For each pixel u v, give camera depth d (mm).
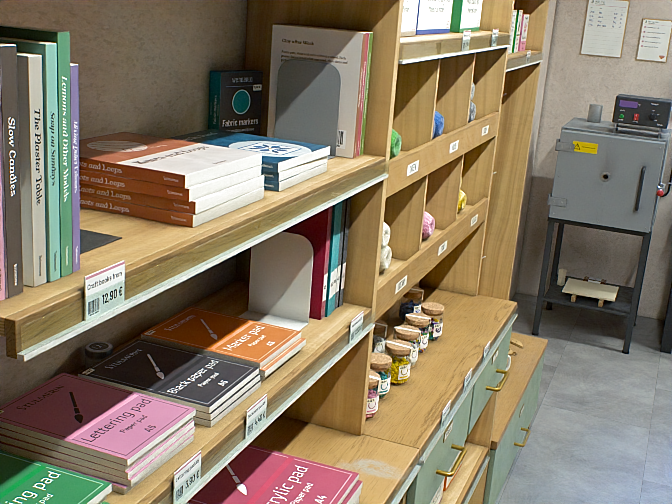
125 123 1345
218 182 1107
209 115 1570
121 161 1085
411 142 1933
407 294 2367
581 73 5014
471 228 2417
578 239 5245
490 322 2443
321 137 1567
